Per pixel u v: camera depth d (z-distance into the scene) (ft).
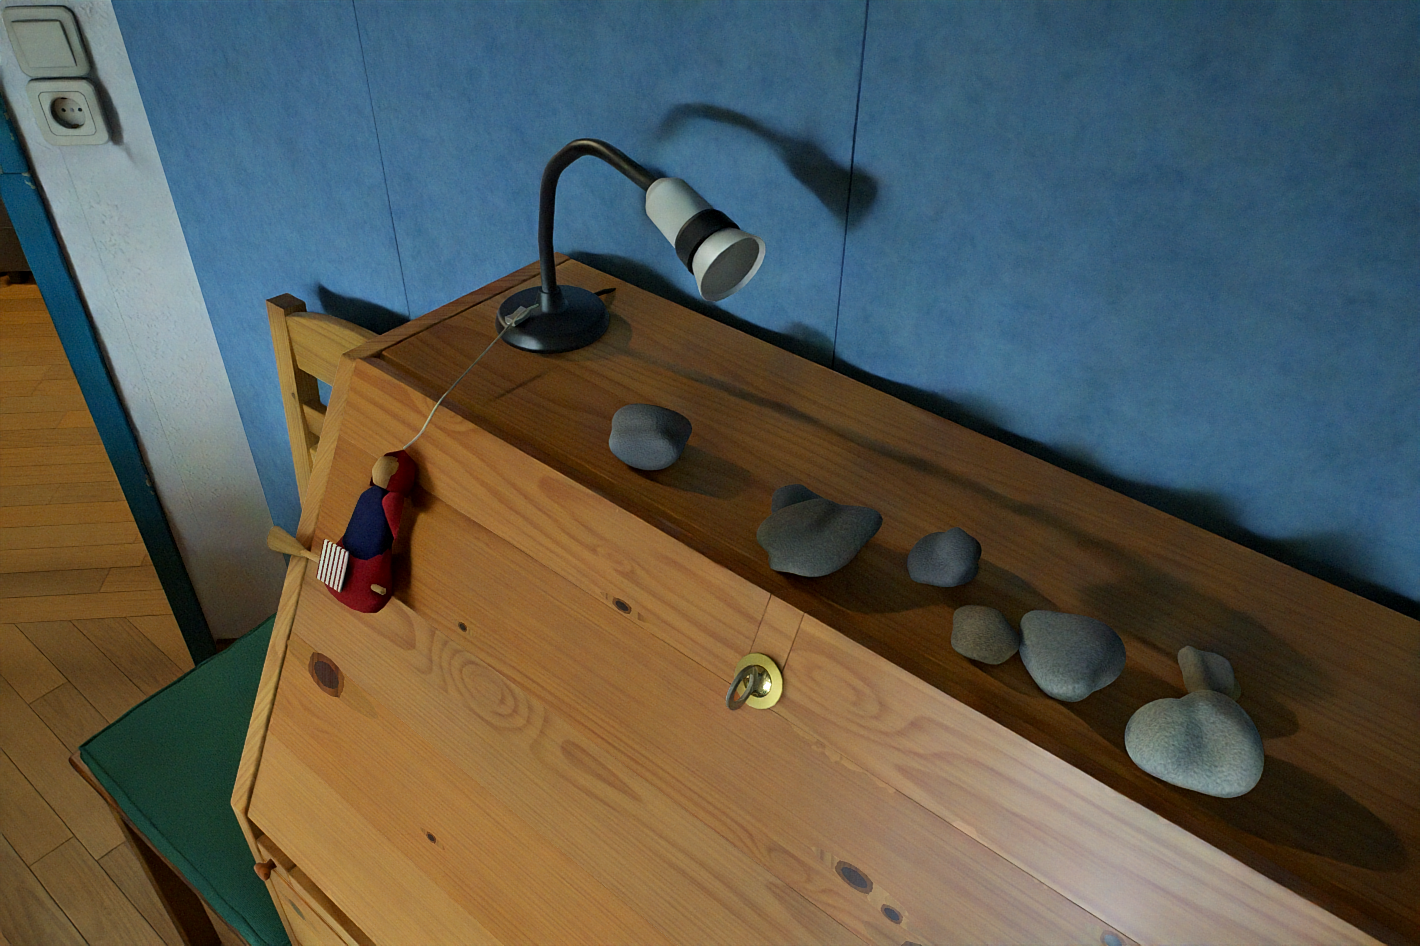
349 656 2.594
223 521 5.718
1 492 7.564
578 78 2.714
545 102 2.834
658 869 2.098
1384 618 1.921
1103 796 1.619
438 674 2.422
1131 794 1.612
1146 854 1.588
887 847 1.822
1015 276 2.182
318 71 3.448
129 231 4.700
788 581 1.988
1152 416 2.133
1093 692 1.782
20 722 5.999
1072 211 2.039
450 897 2.434
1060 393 2.244
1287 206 1.793
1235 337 1.952
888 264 2.370
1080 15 1.861
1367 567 1.997
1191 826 1.573
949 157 2.151
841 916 1.877
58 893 5.201
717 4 2.336
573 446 2.297
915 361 2.449
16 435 8.090
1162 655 1.847
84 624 6.585
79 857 5.352
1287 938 1.489
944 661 1.832
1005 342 2.271
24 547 7.122
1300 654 1.852
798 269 2.544
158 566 5.820
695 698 2.030
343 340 3.752
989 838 1.721
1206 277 1.935
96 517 7.365
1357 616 1.925
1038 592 1.964
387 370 2.503
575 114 2.782
